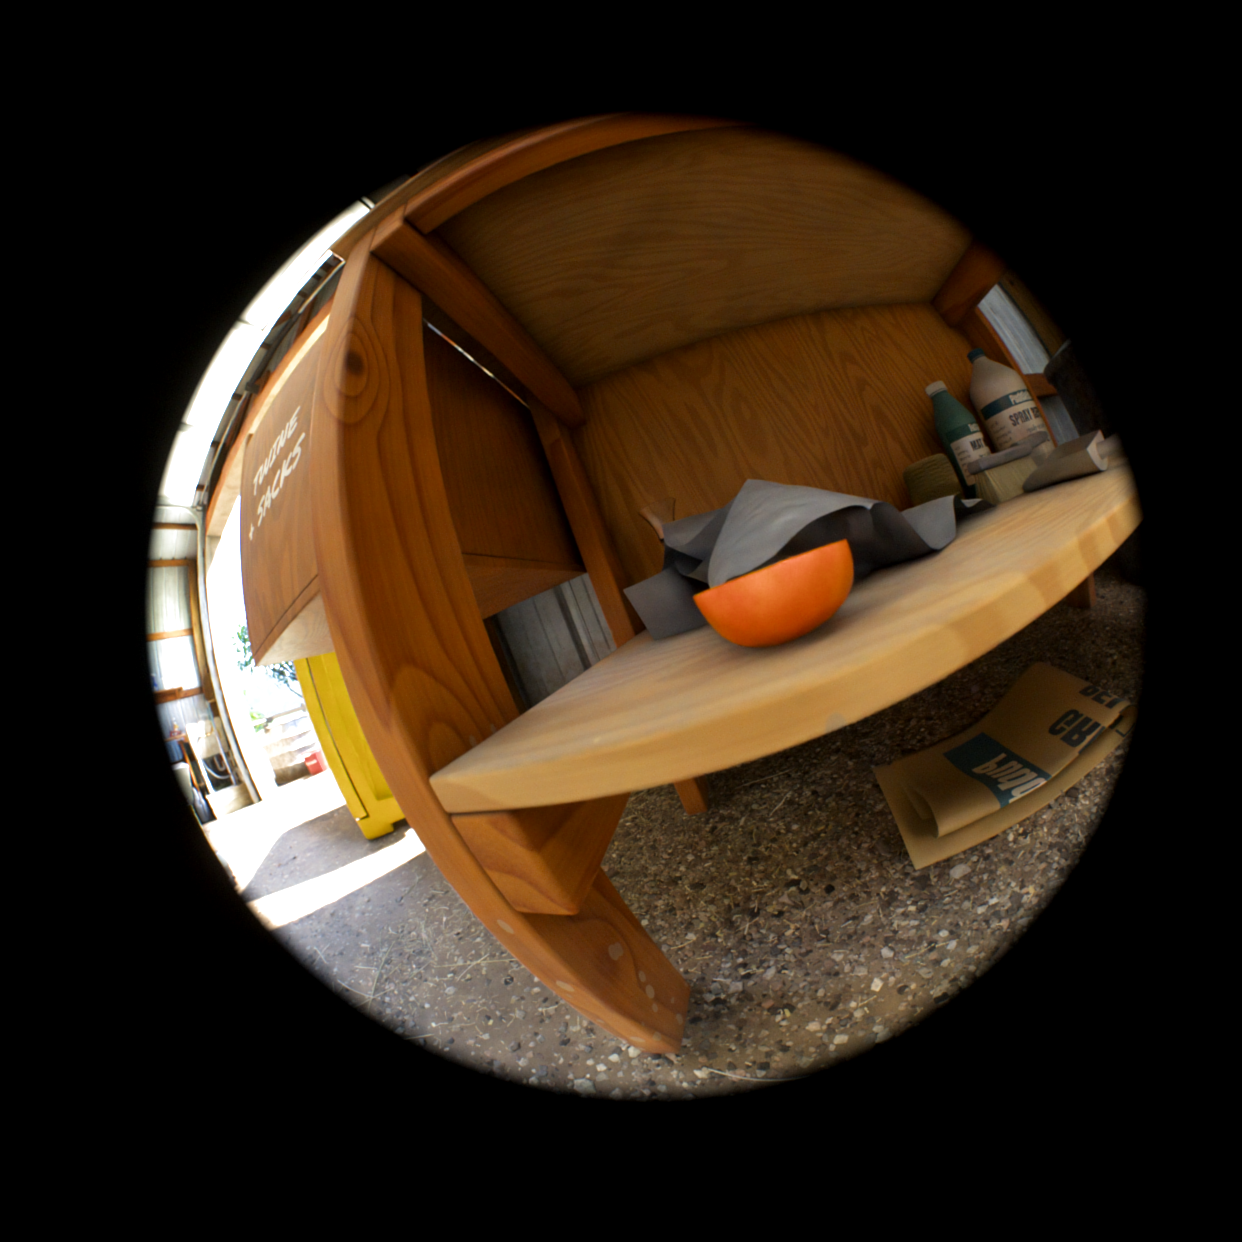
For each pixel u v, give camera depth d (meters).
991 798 0.210
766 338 0.542
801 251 0.333
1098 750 0.144
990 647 0.076
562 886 0.113
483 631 0.199
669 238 0.294
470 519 0.319
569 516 0.543
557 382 0.482
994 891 0.135
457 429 0.336
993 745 0.303
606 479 0.620
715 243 0.313
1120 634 0.224
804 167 0.153
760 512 0.193
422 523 0.172
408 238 0.129
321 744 0.670
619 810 0.190
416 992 0.182
